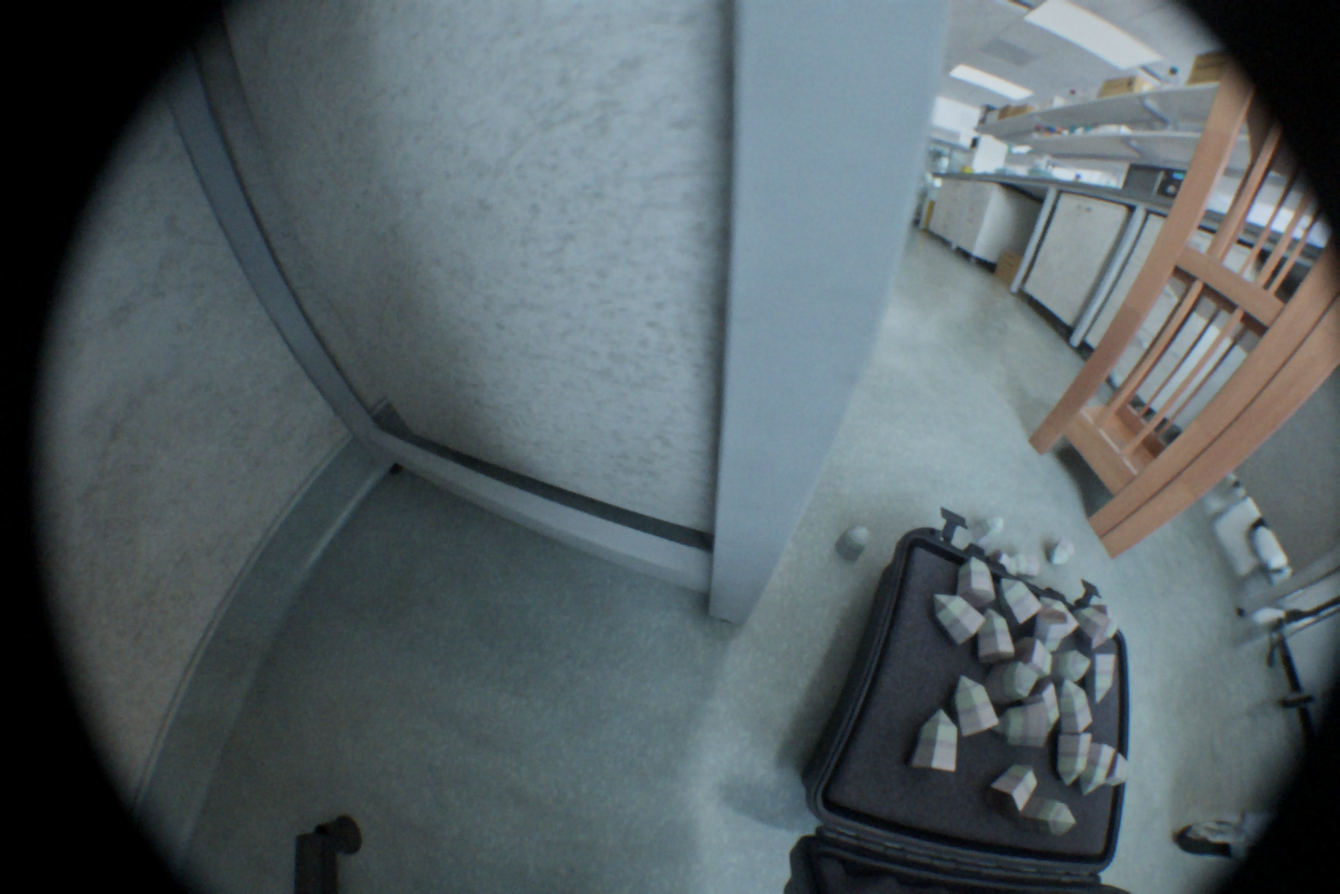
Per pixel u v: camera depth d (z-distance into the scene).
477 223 0.127
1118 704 0.130
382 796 0.150
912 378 0.640
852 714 0.199
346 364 0.338
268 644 0.211
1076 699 0.135
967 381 0.653
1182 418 0.472
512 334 0.187
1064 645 0.197
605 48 0.057
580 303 0.156
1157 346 0.197
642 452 0.239
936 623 0.243
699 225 0.111
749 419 0.104
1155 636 0.198
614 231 0.121
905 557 0.307
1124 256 0.554
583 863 0.156
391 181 0.106
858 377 0.080
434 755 0.202
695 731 0.254
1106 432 0.408
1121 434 0.409
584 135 0.088
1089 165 0.897
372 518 0.397
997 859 0.083
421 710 0.232
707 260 0.122
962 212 2.104
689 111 0.075
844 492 0.439
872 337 0.071
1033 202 1.398
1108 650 0.174
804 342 0.078
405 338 0.225
